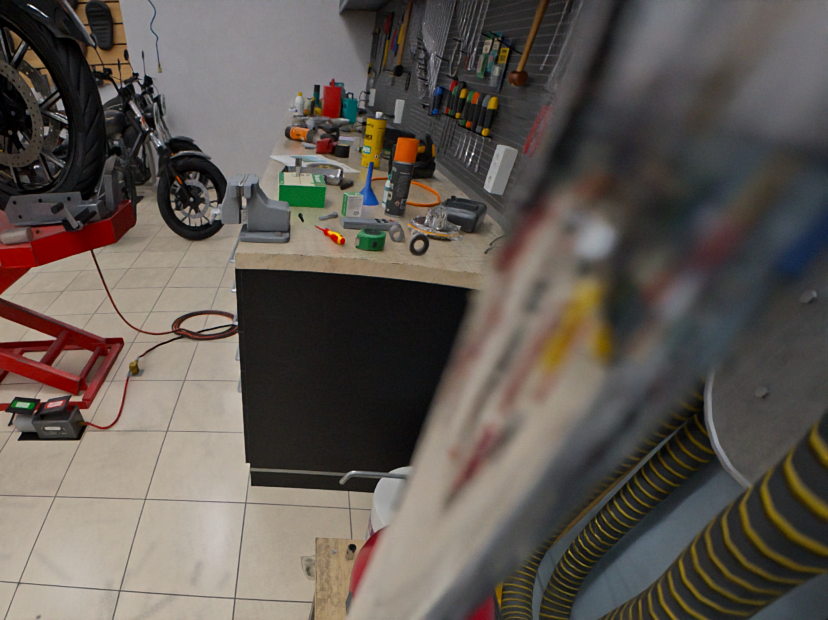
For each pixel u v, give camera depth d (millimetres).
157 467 1636
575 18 698
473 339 62
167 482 1592
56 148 2624
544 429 57
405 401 1199
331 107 2642
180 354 2116
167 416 1816
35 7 833
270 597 1333
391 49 2287
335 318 981
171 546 1428
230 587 1348
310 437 1355
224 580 1362
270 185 1255
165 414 1824
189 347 2158
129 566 1378
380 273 872
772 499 182
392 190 1019
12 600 1288
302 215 1014
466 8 1238
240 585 1353
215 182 2863
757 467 326
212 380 1979
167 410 1841
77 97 1013
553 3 778
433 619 118
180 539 1445
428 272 859
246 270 882
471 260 897
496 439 64
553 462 61
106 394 1911
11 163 1149
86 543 1424
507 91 1010
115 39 3157
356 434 1332
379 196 1225
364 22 2983
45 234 1254
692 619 266
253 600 1325
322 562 809
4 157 1132
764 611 445
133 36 3094
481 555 86
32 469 1622
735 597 229
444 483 81
